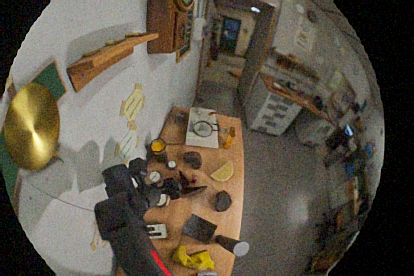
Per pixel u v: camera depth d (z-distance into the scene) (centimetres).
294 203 118.8
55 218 8.0
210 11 130.9
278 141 190.7
